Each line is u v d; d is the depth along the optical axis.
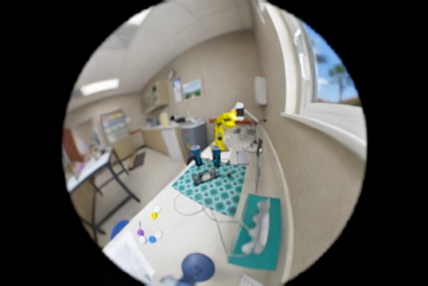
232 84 1.093
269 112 0.632
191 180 0.405
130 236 0.091
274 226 0.115
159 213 0.227
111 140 1.478
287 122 0.278
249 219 0.154
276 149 0.415
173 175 1.423
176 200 0.296
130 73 0.901
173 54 0.982
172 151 1.741
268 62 0.391
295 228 0.079
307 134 0.140
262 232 0.126
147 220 0.184
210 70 1.091
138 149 2.736
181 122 1.560
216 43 0.746
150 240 0.110
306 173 0.127
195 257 0.096
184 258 0.089
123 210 0.566
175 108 1.859
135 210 0.655
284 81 0.239
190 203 0.286
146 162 1.857
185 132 1.373
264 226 0.141
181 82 1.429
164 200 0.288
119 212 0.501
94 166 0.275
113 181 1.025
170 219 0.213
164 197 0.303
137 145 2.678
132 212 0.607
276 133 0.438
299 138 0.184
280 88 0.308
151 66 1.101
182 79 1.382
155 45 0.529
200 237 0.163
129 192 0.673
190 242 0.145
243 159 0.524
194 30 0.459
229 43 0.687
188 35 0.550
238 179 0.386
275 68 0.298
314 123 0.096
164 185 1.188
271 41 0.176
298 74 0.166
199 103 1.520
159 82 1.368
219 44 0.746
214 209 0.259
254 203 0.195
